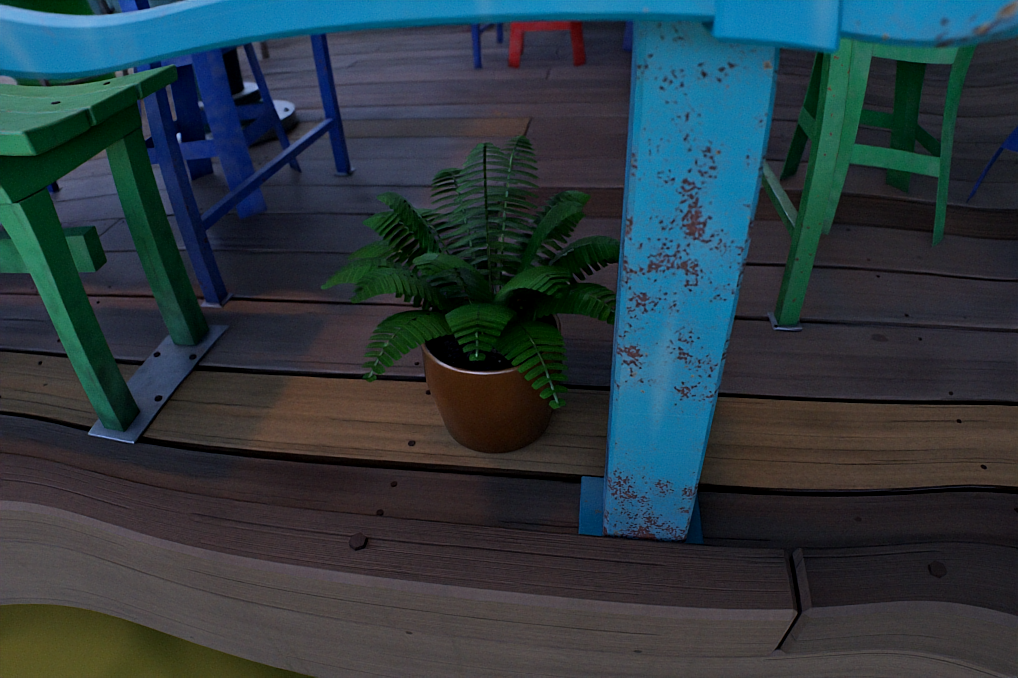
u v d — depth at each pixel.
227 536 0.584
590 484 0.672
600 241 0.618
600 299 0.567
